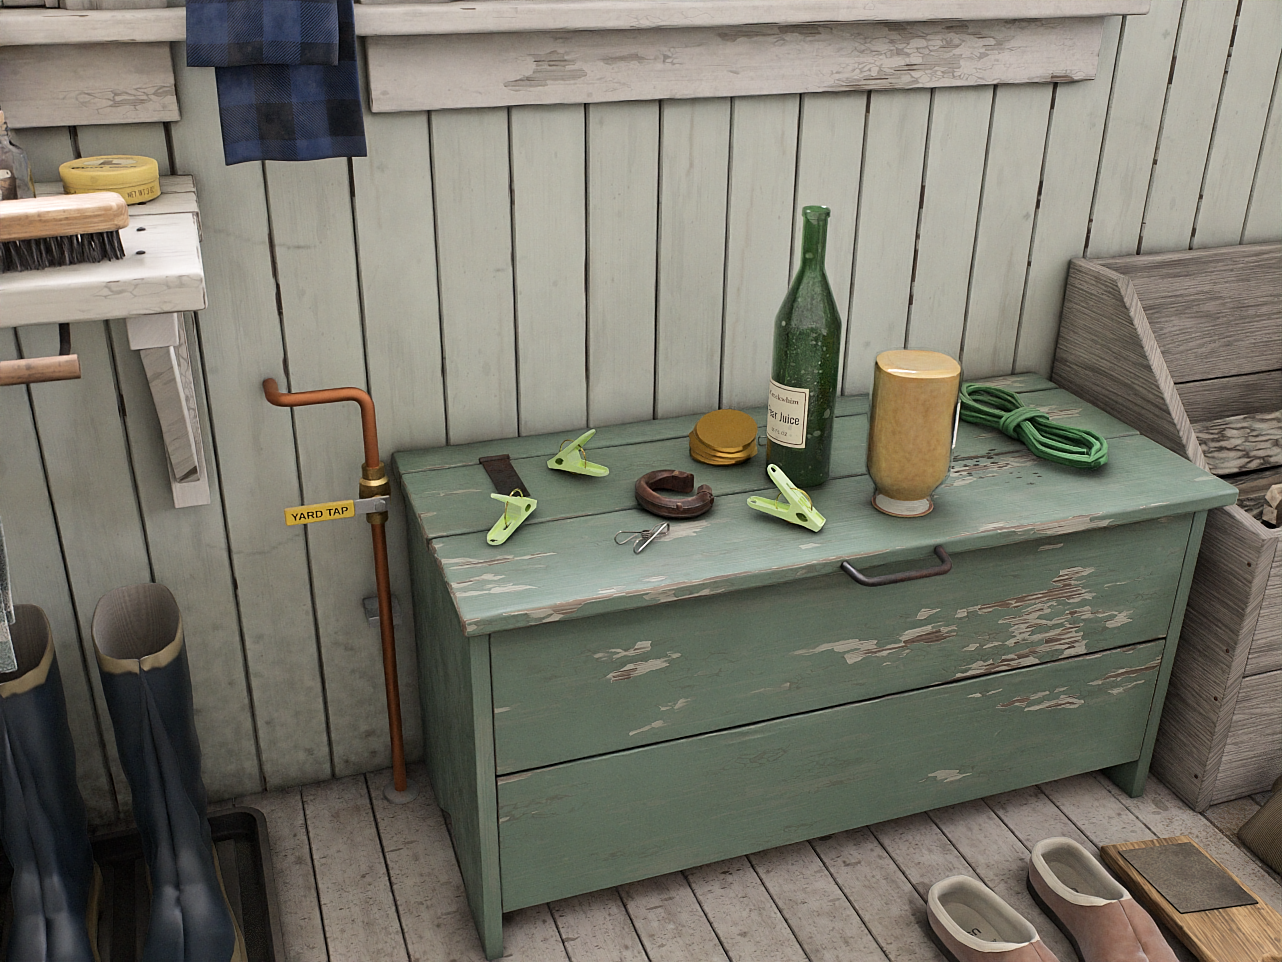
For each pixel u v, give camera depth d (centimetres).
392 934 142.4
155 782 132.4
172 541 146.2
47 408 135.4
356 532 153.4
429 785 165.9
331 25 119.2
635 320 154.1
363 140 126.3
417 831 157.9
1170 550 148.1
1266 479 165.7
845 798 147.2
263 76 121.7
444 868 152.0
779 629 133.4
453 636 130.1
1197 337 181.6
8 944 130.0
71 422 136.8
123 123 125.1
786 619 133.1
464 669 126.0
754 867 152.8
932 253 164.1
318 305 140.5
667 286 153.6
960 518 136.0
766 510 134.2
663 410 160.5
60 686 131.0
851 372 167.6
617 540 130.8
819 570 128.0
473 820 134.0
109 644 135.9
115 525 143.1
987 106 157.9
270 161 132.6
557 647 124.9
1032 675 149.0
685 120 145.8
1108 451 152.5
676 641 129.5
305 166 134.0
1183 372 183.5
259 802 162.5
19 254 98.2
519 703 126.2
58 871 131.8
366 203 137.6
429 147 137.7
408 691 165.2
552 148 141.9
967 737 149.7
